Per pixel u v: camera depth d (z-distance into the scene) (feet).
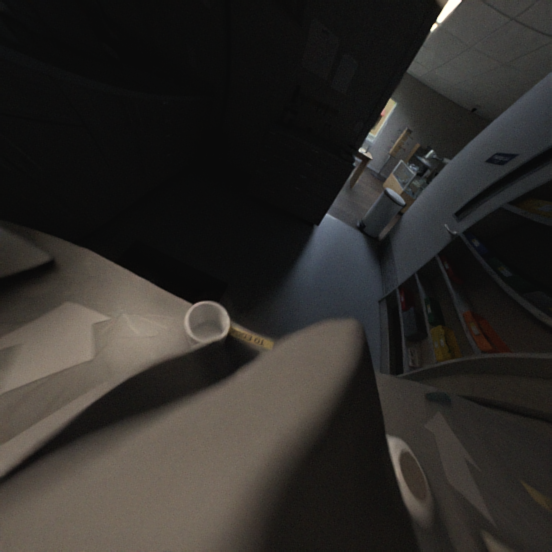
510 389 2.791
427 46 9.440
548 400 2.577
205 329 1.250
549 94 4.069
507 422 1.701
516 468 1.455
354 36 4.228
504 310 3.130
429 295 4.720
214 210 6.337
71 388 0.829
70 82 2.882
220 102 5.862
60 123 2.890
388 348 5.051
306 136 5.565
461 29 7.953
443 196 5.286
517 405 2.529
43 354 0.867
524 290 2.668
